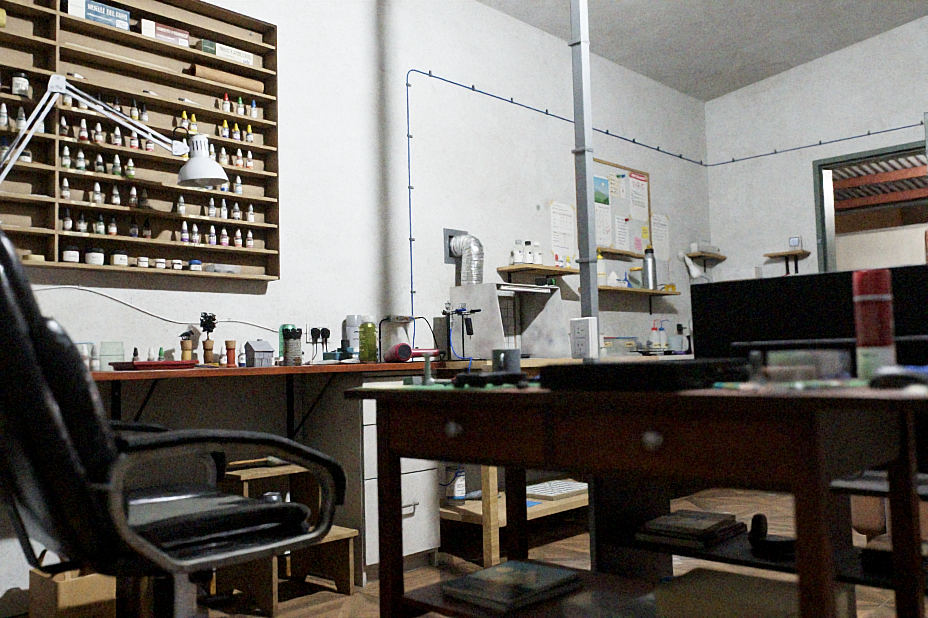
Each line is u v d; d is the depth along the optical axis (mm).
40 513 1636
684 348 5458
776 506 4218
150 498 2103
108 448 1646
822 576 1256
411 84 3742
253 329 3069
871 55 5121
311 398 3151
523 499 2322
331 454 3054
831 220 5451
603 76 4946
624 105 5100
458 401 1738
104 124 2702
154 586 1929
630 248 5022
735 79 5538
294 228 3233
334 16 3450
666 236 5375
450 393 1755
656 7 4413
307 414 3074
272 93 3132
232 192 3035
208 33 2958
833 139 5267
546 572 2030
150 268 2708
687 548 2166
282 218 3195
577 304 4598
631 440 1502
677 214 5506
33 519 1702
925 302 1843
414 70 3766
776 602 1484
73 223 2609
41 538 1751
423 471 3130
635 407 1499
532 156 4384
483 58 4140
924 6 4783
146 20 2765
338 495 1913
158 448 1626
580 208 2538
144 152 2720
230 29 3074
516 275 4221
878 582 1813
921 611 1598
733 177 5734
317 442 3116
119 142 2690
